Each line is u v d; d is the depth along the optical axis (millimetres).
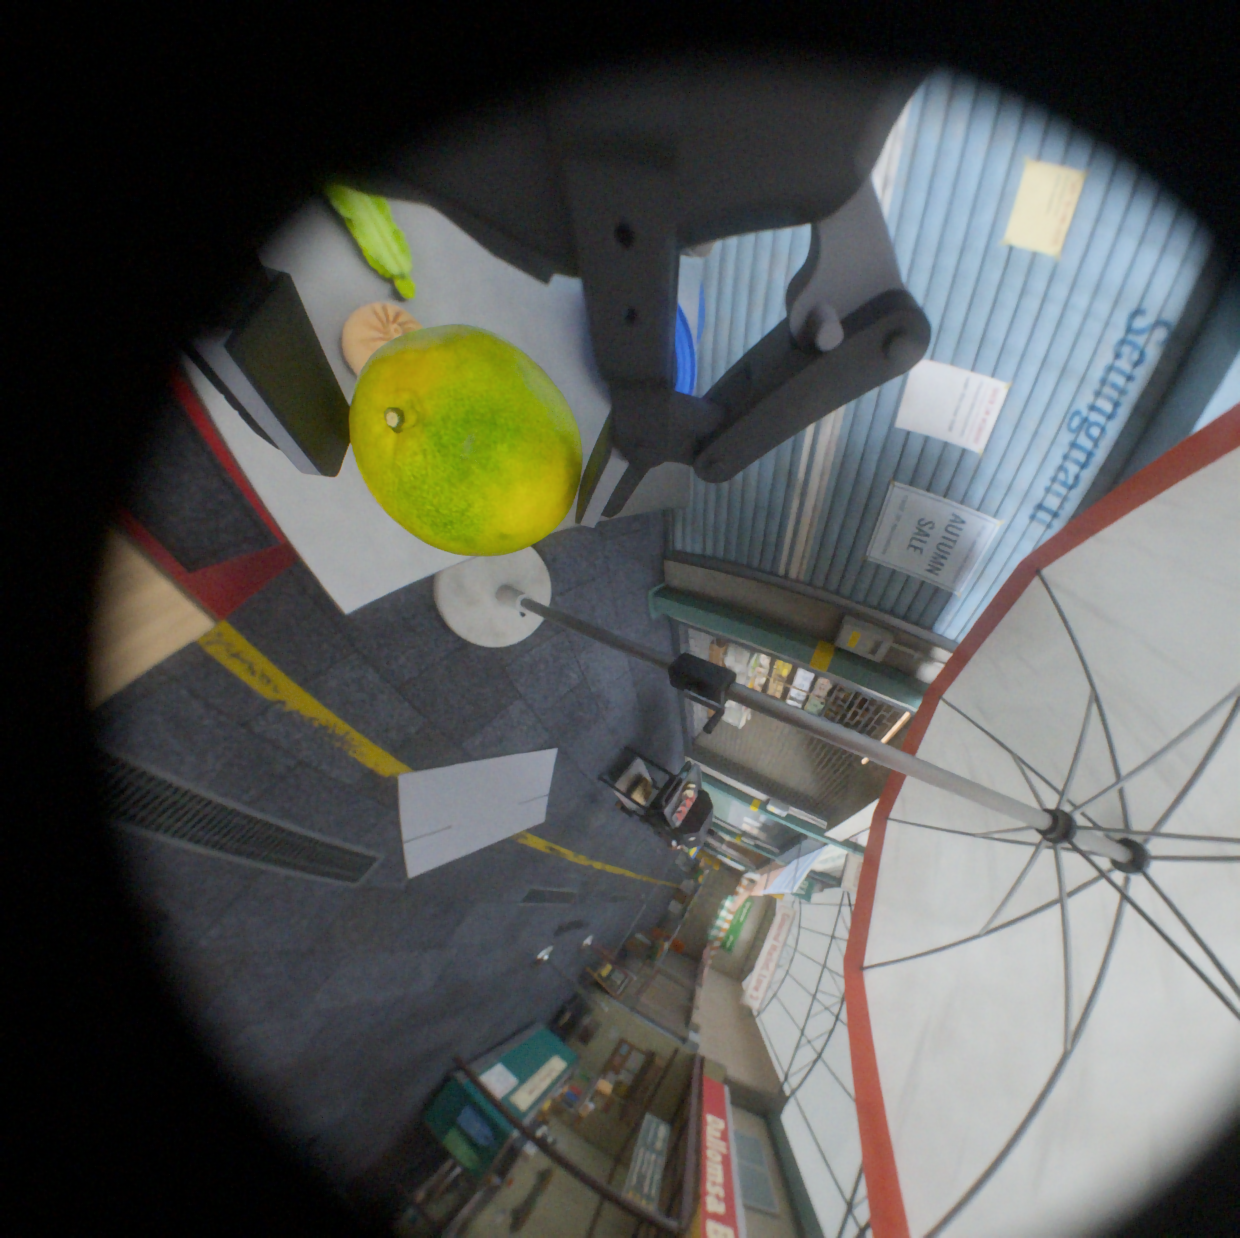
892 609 1345
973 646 1033
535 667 1141
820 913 6107
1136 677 348
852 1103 1524
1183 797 202
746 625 1632
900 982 606
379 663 489
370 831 502
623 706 2022
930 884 813
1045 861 487
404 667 571
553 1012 2224
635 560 1502
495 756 1048
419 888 692
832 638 1586
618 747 2157
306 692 299
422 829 709
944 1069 282
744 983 7744
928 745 1243
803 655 1589
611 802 2342
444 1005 739
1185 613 220
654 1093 1927
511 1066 1023
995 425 588
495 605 771
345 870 402
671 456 53
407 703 606
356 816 455
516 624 897
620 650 609
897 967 671
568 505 69
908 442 793
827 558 1326
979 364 470
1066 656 585
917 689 1374
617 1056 2261
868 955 813
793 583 1487
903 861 1019
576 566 1135
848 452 929
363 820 479
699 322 414
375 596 115
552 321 113
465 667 797
